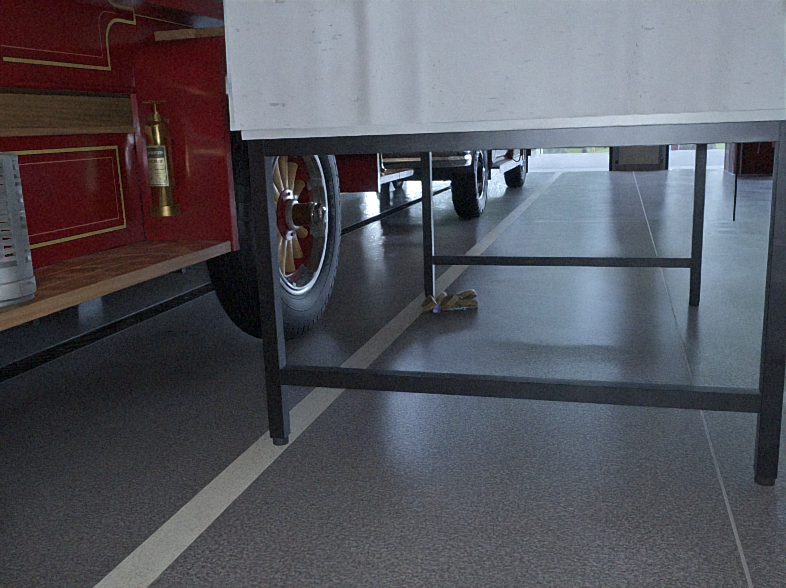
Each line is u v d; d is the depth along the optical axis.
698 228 3.452
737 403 1.788
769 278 1.715
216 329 3.453
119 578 1.536
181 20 2.617
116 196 2.455
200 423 2.341
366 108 1.836
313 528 1.699
